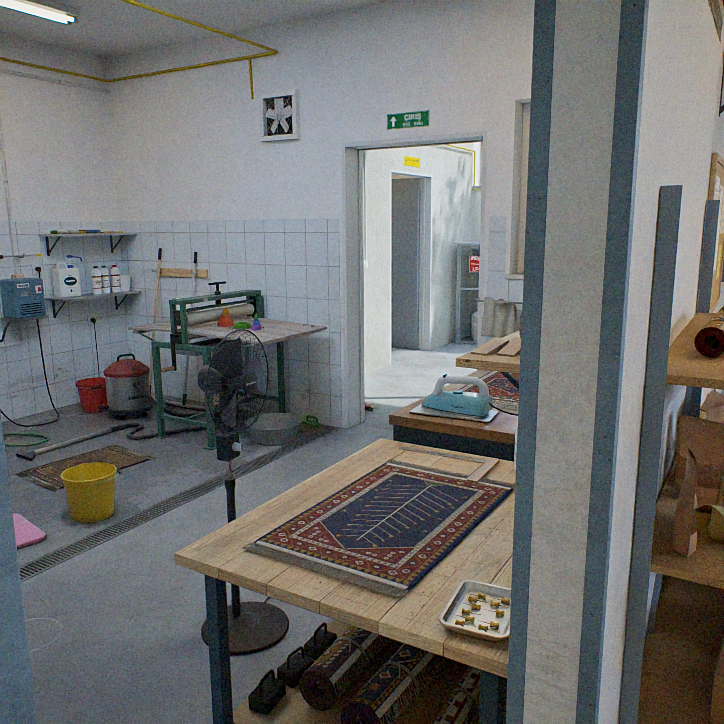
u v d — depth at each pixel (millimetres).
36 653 2509
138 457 4560
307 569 1629
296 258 5188
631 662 1374
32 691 201
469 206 9090
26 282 5225
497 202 4311
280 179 5146
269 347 5482
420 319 8415
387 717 1749
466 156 8841
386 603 1480
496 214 4328
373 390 6431
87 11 4608
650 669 1592
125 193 6038
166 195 5785
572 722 1157
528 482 1120
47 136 5481
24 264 5408
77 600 2862
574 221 1010
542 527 1123
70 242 5745
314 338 5234
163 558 3217
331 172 4903
